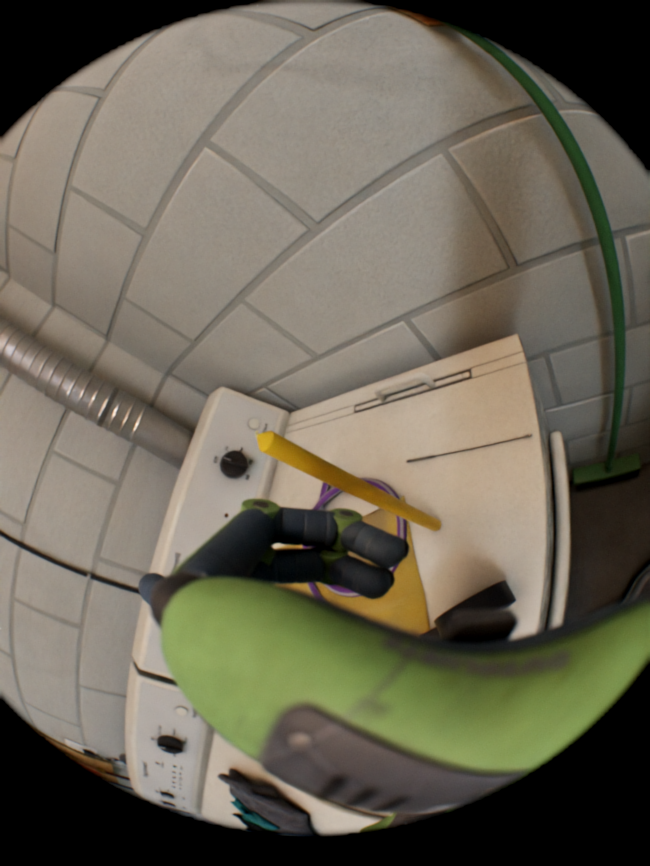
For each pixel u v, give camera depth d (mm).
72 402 543
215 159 280
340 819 107
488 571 282
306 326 538
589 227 219
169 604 53
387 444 493
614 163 106
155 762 276
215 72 163
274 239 387
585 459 711
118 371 710
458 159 228
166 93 181
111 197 325
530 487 291
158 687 404
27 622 370
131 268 466
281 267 432
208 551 78
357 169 275
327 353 596
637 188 105
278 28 101
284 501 622
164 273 470
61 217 346
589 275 279
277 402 809
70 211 337
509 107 139
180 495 597
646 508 559
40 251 415
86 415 570
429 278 392
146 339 663
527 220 260
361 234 357
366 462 509
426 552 354
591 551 688
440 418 437
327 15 74
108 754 277
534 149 173
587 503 782
